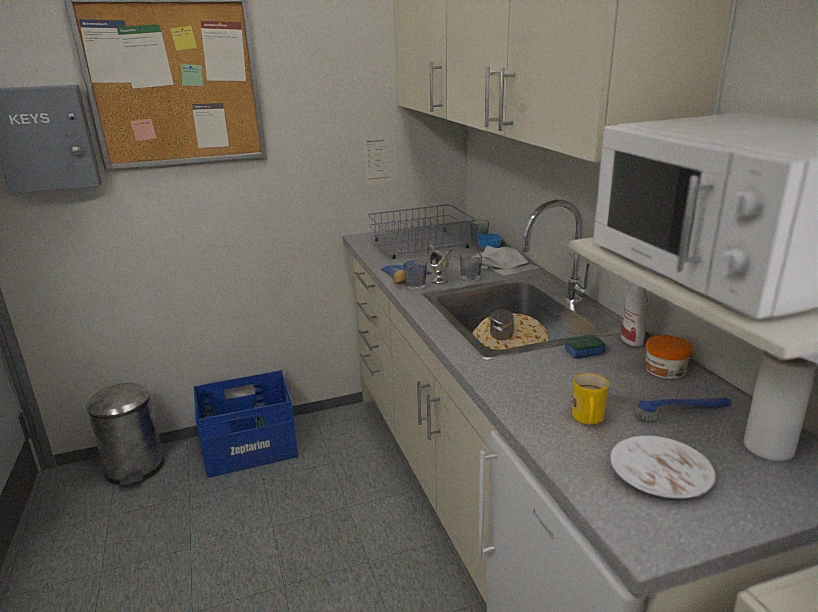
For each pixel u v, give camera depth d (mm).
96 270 2639
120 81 2400
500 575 1676
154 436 2788
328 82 2658
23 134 2301
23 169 2341
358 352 3189
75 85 2353
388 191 2921
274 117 2640
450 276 2401
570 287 2114
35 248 2536
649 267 1269
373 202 2918
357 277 2745
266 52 2539
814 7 1281
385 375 2726
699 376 1669
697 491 1241
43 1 2255
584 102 1482
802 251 1014
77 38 2303
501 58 1826
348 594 2180
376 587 2203
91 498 2684
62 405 2805
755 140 1105
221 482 2746
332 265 2968
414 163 2912
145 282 2721
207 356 2936
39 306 2621
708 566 1112
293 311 2991
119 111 2436
